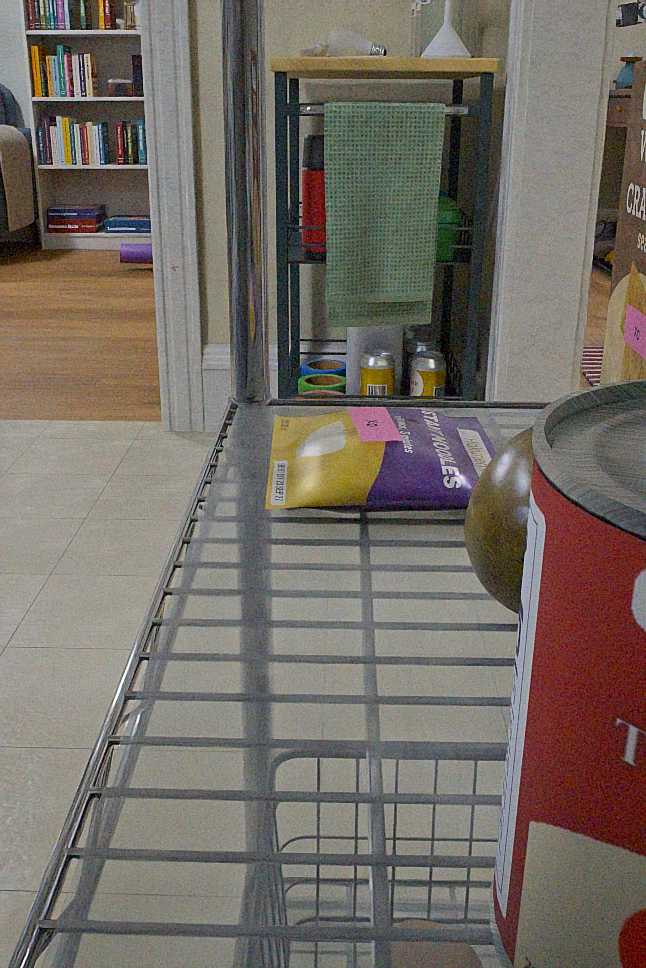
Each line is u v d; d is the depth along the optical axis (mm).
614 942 175
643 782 161
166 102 2029
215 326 2220
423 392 1799
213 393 2261
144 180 5245
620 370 521
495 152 1802
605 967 178
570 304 1605
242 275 587
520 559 317
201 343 2218
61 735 1192
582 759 172
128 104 5103
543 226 1560
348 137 1527
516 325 1620
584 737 170
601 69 1472
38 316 3520
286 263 1672
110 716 302
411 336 1989
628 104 4106
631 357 498
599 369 2813
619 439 193
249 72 545
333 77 1891
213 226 2138
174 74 2009
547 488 173
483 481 343
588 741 170
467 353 1723
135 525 1786
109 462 2096
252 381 611
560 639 173
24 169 4753
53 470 2049
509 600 331
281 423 538
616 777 166
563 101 1490
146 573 1604
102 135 4933
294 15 1978
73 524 1788
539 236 1566
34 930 223
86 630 1430
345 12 1973
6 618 1461
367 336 1847
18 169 4665
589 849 175
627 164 518
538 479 179
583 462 180
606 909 175
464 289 2176
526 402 623
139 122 4907
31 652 1371
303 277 2175
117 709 306
